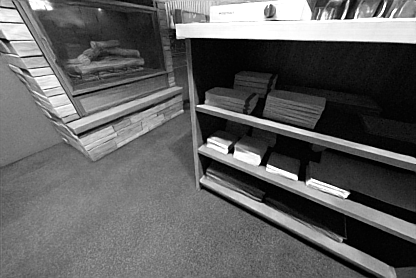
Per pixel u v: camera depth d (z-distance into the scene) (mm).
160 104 1578
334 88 773
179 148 1334
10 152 1142
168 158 1225
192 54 509
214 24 392
